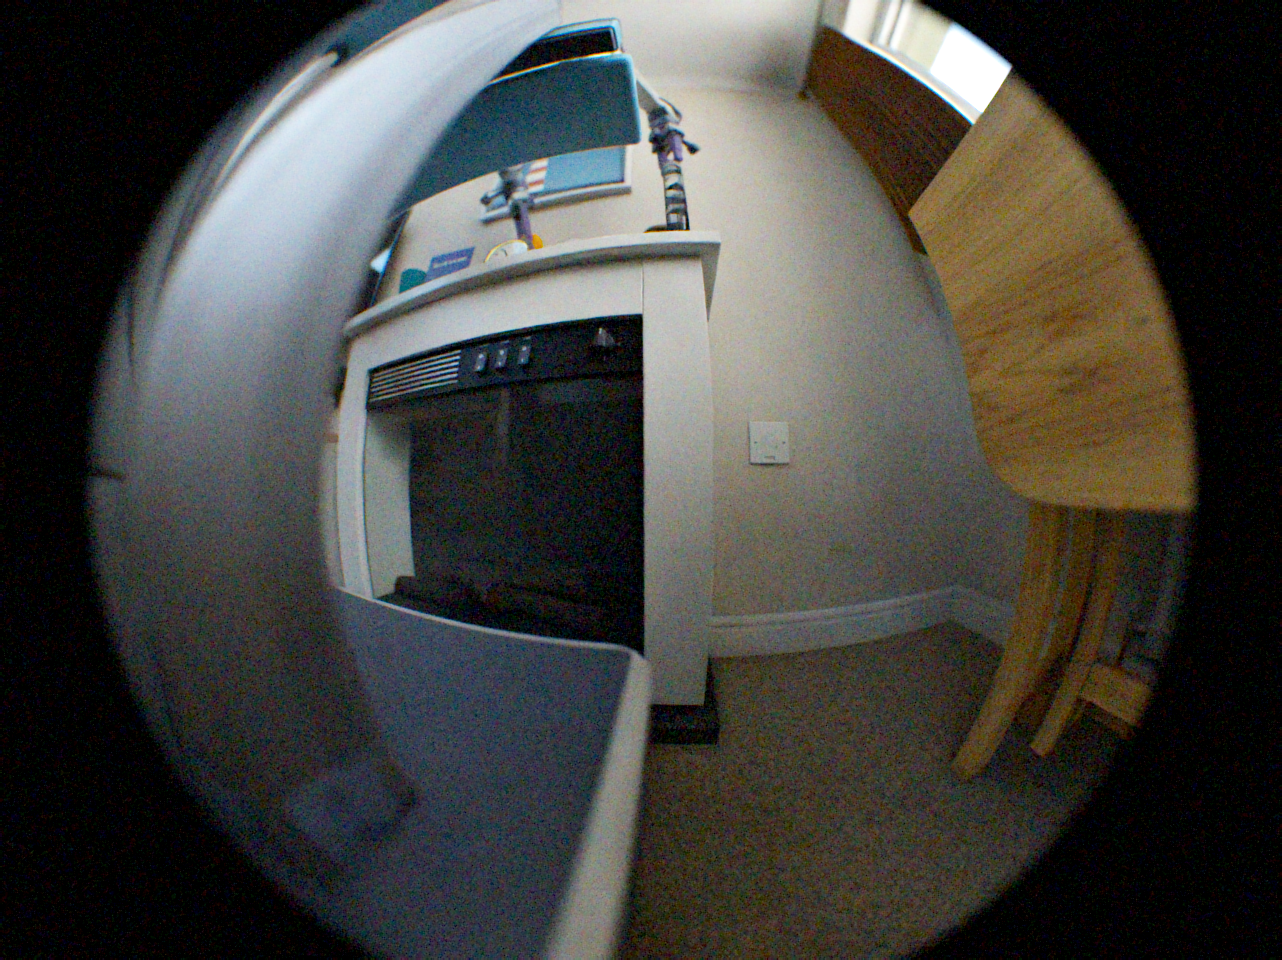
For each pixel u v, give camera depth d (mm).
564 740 142
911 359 561
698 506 394
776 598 598
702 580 392
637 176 649
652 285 405
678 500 397
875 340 574
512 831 70
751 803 218
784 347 603
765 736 337
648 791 255
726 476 615
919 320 555
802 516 595
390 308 438
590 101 214
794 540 596
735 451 614
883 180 429
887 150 356
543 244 675
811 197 588
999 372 149
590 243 387
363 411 481
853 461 582
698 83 618
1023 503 338
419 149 68
